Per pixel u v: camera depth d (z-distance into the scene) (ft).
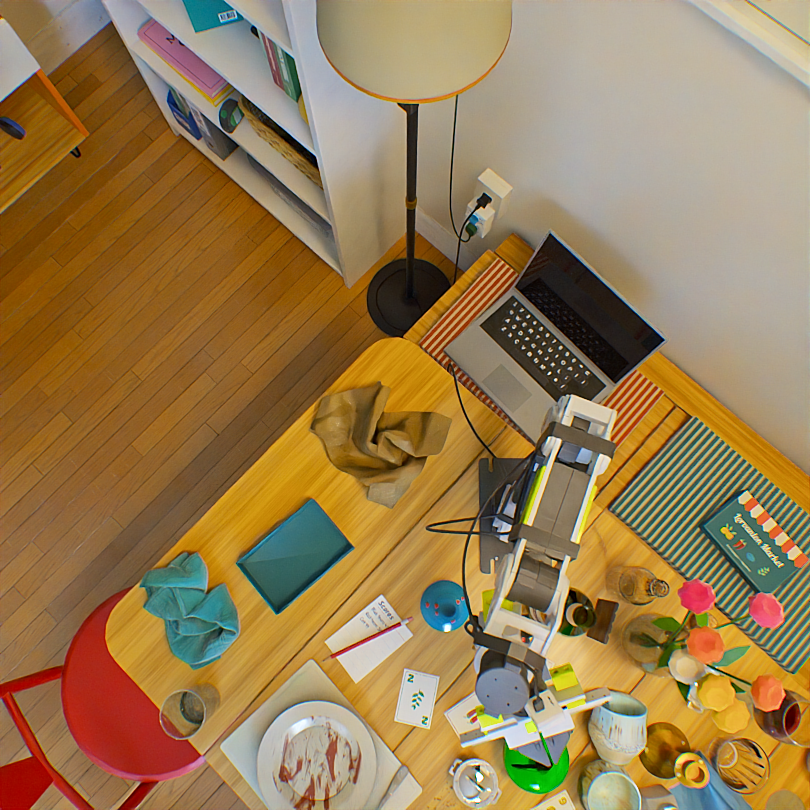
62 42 7.902
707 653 3.083
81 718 5.164
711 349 5.132
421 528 4.439
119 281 7.485
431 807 4.095
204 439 7.096
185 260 7.520
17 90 7.348
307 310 7.366
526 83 4.355
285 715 4.140
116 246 7.573
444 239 7.144
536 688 2.799
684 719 4.166
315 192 6.109
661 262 4.759
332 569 4.398
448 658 4.269
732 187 3.763
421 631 4.306
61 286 7.489
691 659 3.213
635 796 3.856
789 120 3.194
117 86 8.000
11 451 7.115
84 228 7.628
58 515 6.965
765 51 2.937
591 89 3.976
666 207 4.285
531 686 3.029
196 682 4.274
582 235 5.229
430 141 5.838
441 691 4.229
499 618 2.878
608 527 4.414
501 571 2.978
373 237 6.885
